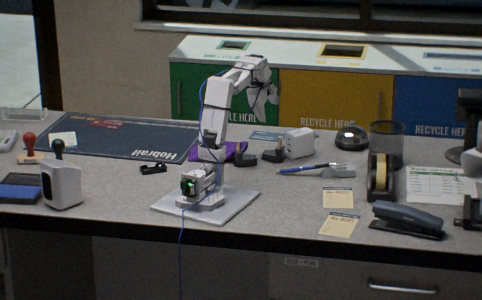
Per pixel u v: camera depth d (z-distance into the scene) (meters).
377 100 3.756
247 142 2.532
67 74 4.341
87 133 2.604
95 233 2.176
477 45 3.909
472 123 2.407
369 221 2.145
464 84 3.666
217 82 2.188
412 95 3.721
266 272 2.748
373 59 3.808
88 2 4.198
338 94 3.778
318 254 2.083
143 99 4.311
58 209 2.204
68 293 2.682
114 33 4.225
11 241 2.307
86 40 4.264
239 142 2.414
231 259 2.756
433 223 2.056
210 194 2.217
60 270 2.613
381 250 2.049
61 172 2.168
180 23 4.169
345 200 2.237
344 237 2.079
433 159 2.440
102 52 4.269
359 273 2.113
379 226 2.108
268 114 3.867
